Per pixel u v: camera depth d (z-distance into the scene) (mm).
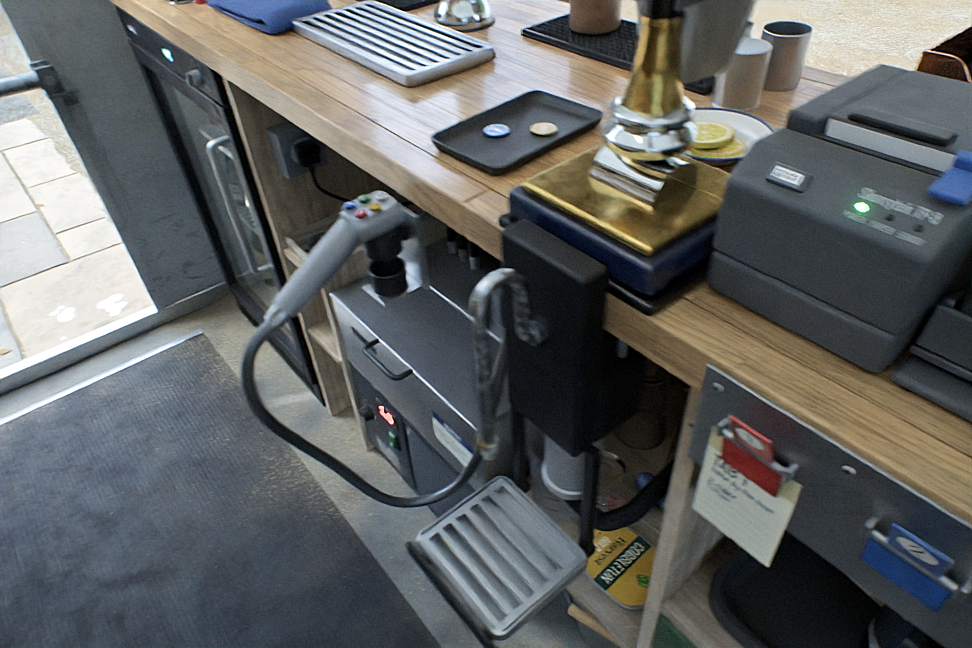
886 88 482
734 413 472
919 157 420
